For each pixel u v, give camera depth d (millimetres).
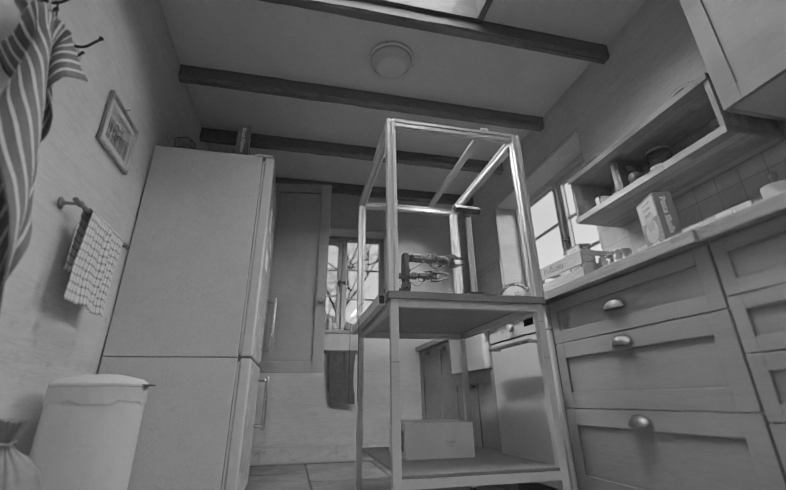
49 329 1420
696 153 1568
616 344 1428
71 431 1247
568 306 1742
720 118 1471
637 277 1396
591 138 2552
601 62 2471
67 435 1242
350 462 3256
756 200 1577
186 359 1878
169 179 2180
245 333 1976
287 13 2247
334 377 3465
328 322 3797
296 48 2472
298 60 2560
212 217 2154
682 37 1966
